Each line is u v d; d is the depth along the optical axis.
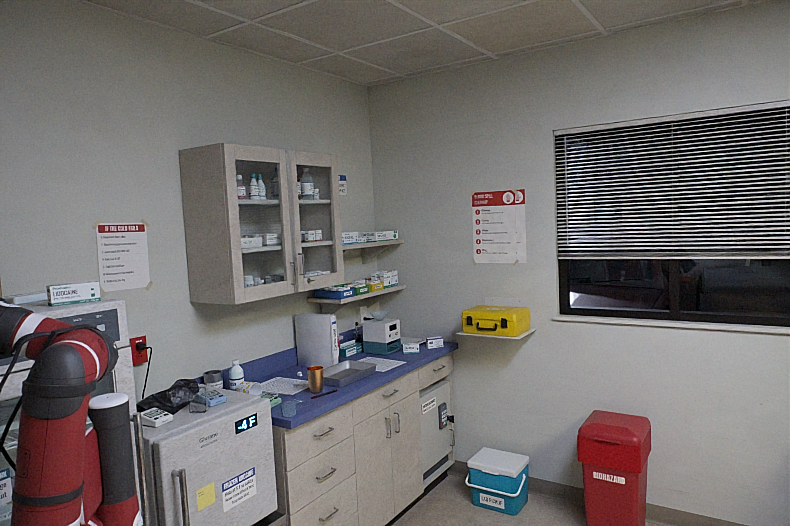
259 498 2.192
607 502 2.754
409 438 3.088
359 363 2.961
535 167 3.148
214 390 2.247
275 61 3.017
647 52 2.778
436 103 3.455
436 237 3.545
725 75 2.607
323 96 3.350
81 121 2.157
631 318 2.980
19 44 1.976
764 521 2.692
